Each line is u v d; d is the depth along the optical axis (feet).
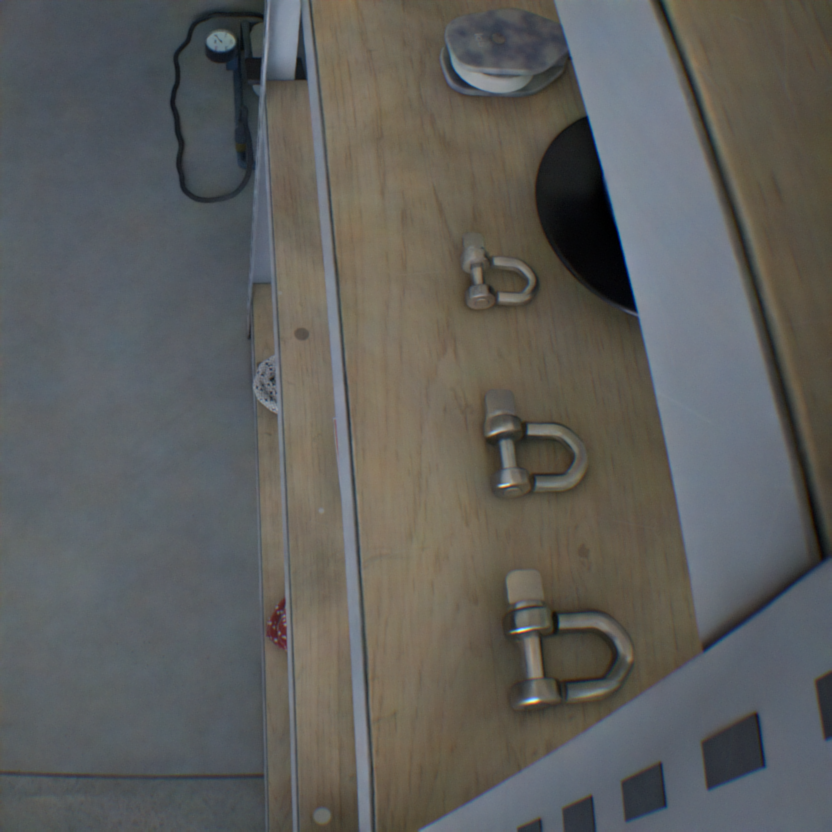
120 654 4.737
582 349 2.059
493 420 1.917
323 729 2.950
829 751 0.376
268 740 4.207
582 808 0.658
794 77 0.577
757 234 0.516
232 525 5.087
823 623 0.396
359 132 2.361
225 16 6.917
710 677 0.498
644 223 0.639
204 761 4.457
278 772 4.129
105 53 6.766
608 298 2.040
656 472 1.910
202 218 6.071
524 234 2.210
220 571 4.959
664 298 0.608
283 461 3.438
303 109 4.234
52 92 6.592
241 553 5.008
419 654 1.738
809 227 0.518
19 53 6.775
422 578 1.814
